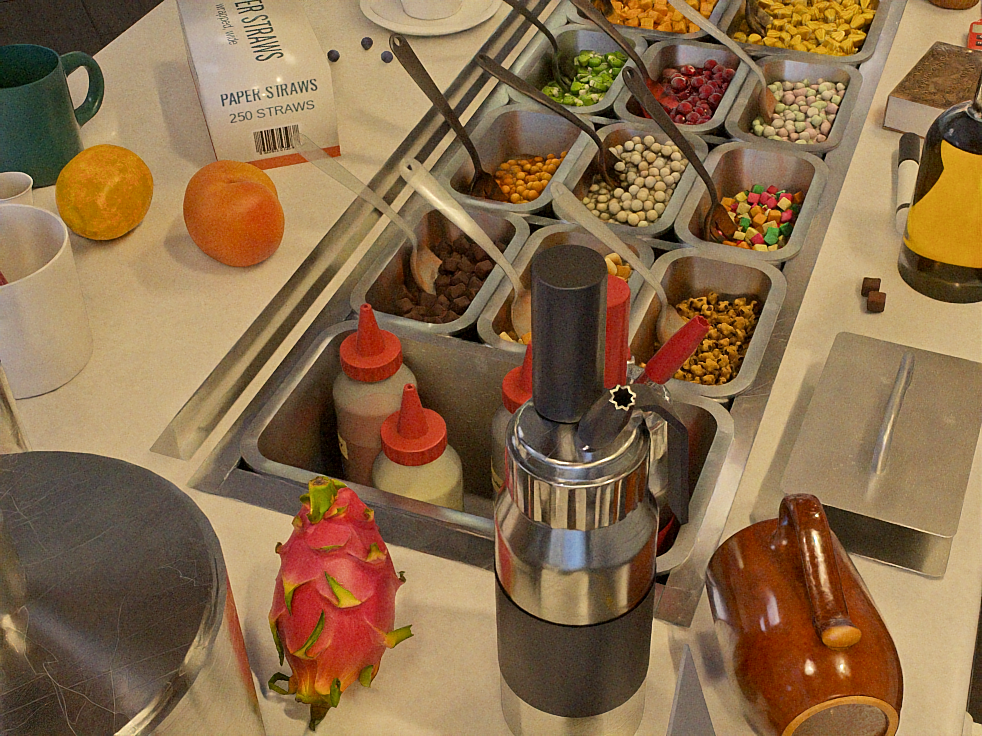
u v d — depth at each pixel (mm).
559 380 597
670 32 1383
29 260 1015
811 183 1162
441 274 1141
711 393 958
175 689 520
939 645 792
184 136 1260
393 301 1111
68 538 566
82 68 1367
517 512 634
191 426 930
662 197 1156
